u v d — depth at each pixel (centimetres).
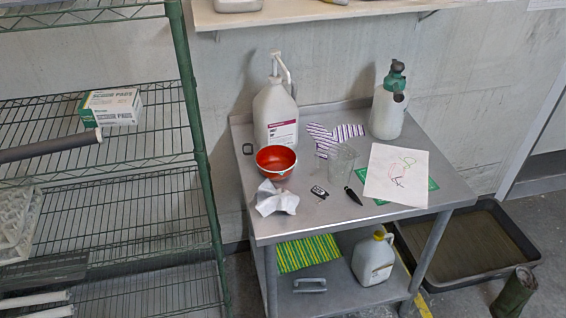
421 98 176.5
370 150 147.6
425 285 200.0
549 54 176.8
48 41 124.3
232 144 169.0
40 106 137.9
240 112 159.2
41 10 118.0
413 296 175.6
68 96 137.9
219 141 166.4
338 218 122.9
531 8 157.6
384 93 141.5
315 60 151.3
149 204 180.9
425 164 141.5
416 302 197.3
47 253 186.7
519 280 168.6
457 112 187.6
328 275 182.7
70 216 174.7
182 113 153.2
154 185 174.1
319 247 194.1
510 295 175.8
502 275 203.9
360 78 161.7
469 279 193.0
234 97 153.9
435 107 182.2
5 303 160.8
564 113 222.6
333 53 151.1
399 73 137.7
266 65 147.9
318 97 163.2
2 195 141.5
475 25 157.4
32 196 151.8
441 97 178.9
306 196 130.0
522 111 197.9
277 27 139.0
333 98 165.3
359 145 149.9
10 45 122.4
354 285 178.8
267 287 144.5
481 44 164.4
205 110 154.7
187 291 201.8
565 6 160.7
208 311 193.6
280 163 140.1
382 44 153.4
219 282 201.1
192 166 168.2
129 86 137.8
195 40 135.3
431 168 140.1
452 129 194.7
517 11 157.6
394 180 135.1
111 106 115.0
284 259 188.9
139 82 140.7
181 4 123.0
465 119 192.1
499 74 177.8
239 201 193.5
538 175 258.1
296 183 134.5
